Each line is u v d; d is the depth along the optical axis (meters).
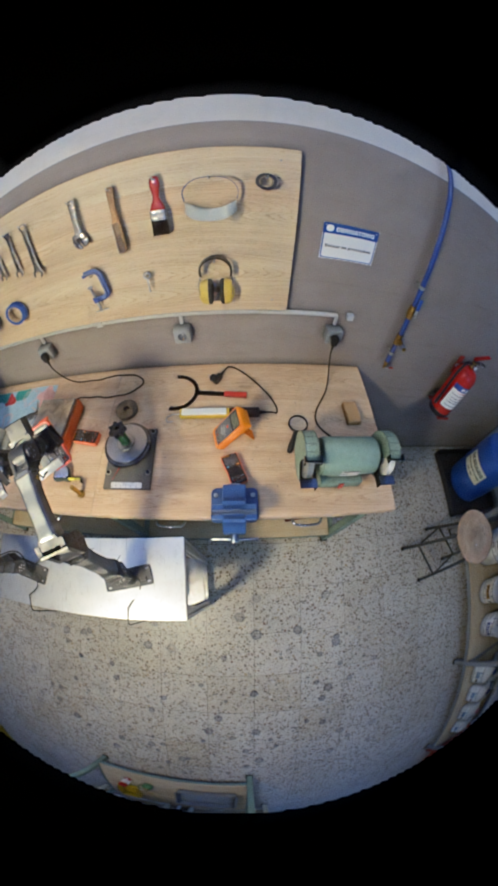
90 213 0.582
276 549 1.794
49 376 1.329
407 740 0.916
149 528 1.672
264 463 1.089
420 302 0.845
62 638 1.476
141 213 0.625
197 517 0.998
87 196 0.516
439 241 0.589
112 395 1.262
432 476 1.990
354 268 0.838
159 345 1.213
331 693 1.313
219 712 1.283
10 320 0.858
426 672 1.270
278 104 0.206
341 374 1.297
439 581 1.602
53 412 1.118
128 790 0.587
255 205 0.625
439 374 1.311
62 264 0.739
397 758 0.779
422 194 0.456
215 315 1.075
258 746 1.128
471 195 0.284
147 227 0.677
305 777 0.890
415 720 1.039
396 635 1.462
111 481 1.051
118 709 1.250
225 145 0.434
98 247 0.713
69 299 0.889
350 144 0.356
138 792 0.576
